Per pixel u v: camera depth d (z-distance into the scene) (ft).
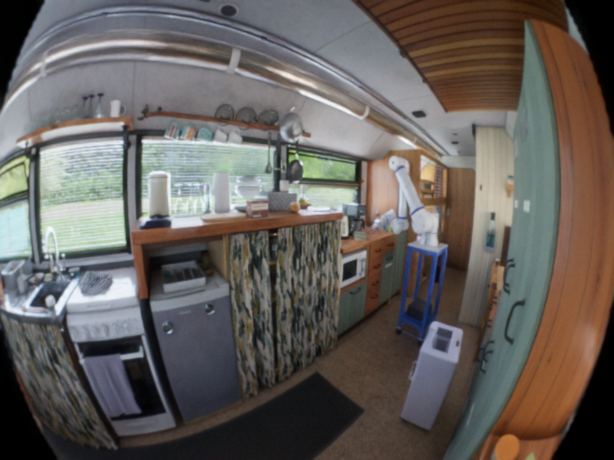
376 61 3.887
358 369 5.555
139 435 2.506
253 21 2.811
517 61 1.299
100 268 3.484
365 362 5.812
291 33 3.197
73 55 1.399
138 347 2.691
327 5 2.475
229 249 4.339
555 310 0.593
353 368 5.610
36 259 1.947
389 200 9.032
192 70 3.649
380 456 2.933
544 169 0.855
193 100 4.198
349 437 3.504
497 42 1.260
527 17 0.596
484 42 1.393
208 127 4.978
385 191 9.165
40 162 2.006
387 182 9.049
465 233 12.108
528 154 1.418
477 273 6.486
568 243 0.542
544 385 0.506
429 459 2.503
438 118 6.486
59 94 1.765
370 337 6.983
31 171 1.685
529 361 0.713
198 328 3.468
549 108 0.583
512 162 5.106
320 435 3.589
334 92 5.359
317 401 4.514
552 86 0.500
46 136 1.789
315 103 5.962
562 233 0.594
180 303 3.231
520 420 0.600
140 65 2.886
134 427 2.399
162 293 3.251
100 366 1.978
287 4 2.474
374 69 4.227
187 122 4.543
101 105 2.836
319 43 3.484
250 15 2.656
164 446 2.573
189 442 2.923
